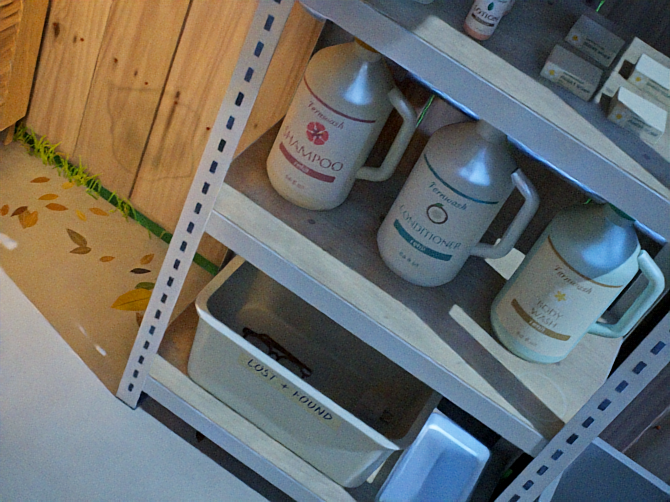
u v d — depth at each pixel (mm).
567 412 1320
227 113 1235
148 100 1766
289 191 1382
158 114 1775
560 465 1286
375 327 1311
